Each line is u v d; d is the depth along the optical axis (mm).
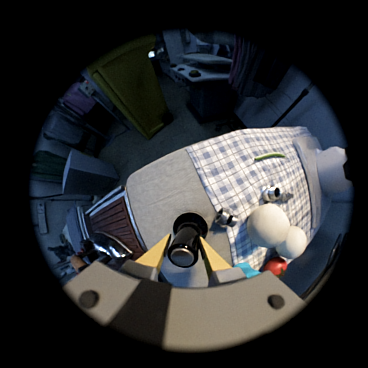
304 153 97
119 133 1298
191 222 113
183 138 1111
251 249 117
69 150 556
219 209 125
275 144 126
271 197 103
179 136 1120
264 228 75
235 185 130
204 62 224
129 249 150
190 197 137
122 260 127
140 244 163
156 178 145
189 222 113
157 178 145
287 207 114
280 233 60
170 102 1228
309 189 103
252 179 128
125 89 336
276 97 284
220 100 754
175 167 143
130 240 157
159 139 1150
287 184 118
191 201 136
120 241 155
